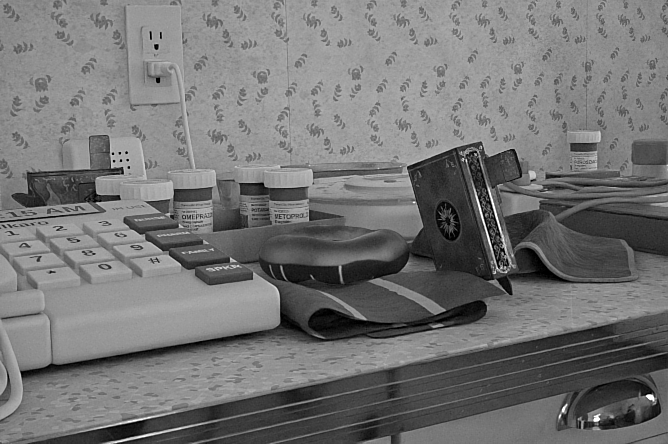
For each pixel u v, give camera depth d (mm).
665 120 1745
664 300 721
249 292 642
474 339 634
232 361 600
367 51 1432
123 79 1260
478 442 731
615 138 1690
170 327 615
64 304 603
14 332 568
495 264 721
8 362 541
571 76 1627
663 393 824
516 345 630
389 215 992
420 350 613
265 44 1352
